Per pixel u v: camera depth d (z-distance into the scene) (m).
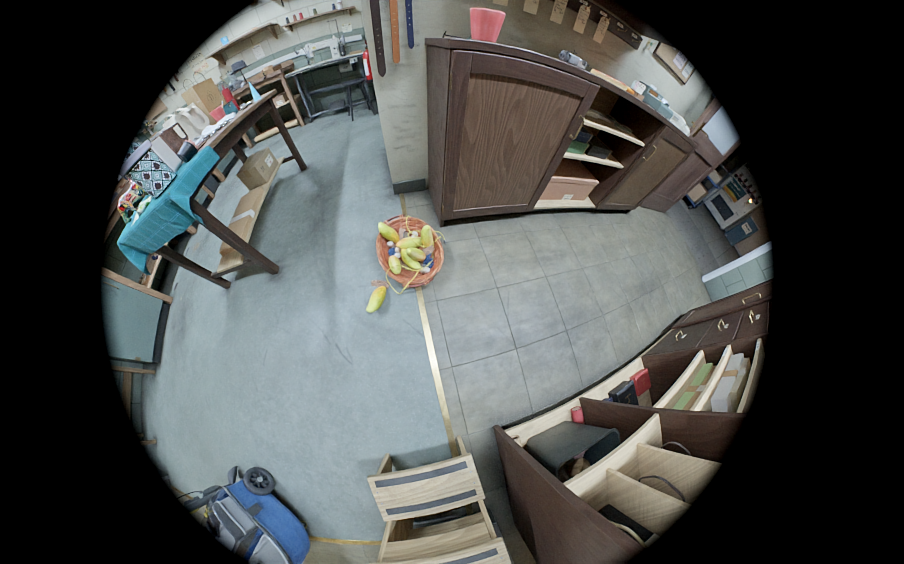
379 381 0.780
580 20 0.267
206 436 0.521
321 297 0.925
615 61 0.410
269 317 0.865
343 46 1.226
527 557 0.380
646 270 1.064
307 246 1.051
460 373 0.805
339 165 1.390
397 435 0.688
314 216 1.149
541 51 0.462
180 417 0.514
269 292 0.923
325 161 1.431
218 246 1.062
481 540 0.253
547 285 0.984
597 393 0.662
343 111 2.018
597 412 0.540
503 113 0.511
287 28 0.824
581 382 0.776
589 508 0.157
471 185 0.833
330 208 1.176
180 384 0.608
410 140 0.885
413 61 0.506
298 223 1.127
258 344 0.800
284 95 1.458
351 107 1.663
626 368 0.698
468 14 0.334
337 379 0.771
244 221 0.852
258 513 0.299
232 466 0.489
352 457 0.630
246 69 1.015
